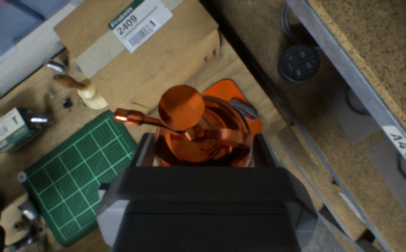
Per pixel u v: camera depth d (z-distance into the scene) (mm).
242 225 116
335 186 938
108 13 465
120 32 461
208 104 206
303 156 980
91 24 468
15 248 571
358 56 287
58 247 629
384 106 296
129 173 143
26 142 642
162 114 110
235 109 215
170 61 450
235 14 662
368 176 617
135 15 459
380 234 619
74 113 635
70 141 631
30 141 645
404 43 281
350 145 623
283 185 134
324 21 303
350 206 933
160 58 452
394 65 281
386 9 284
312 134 633
